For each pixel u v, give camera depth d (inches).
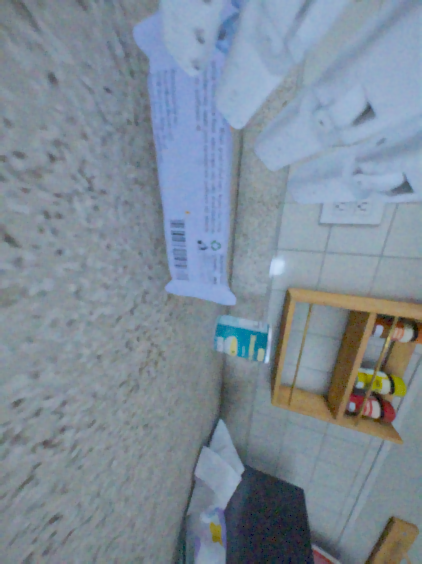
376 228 14.66
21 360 2.49
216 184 3.95
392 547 21.62
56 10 2.38
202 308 10.49
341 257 15.92
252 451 25.02
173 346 7.26
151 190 4.72
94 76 2.96
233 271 18.75
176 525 10.92
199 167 3.93
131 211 4.13
